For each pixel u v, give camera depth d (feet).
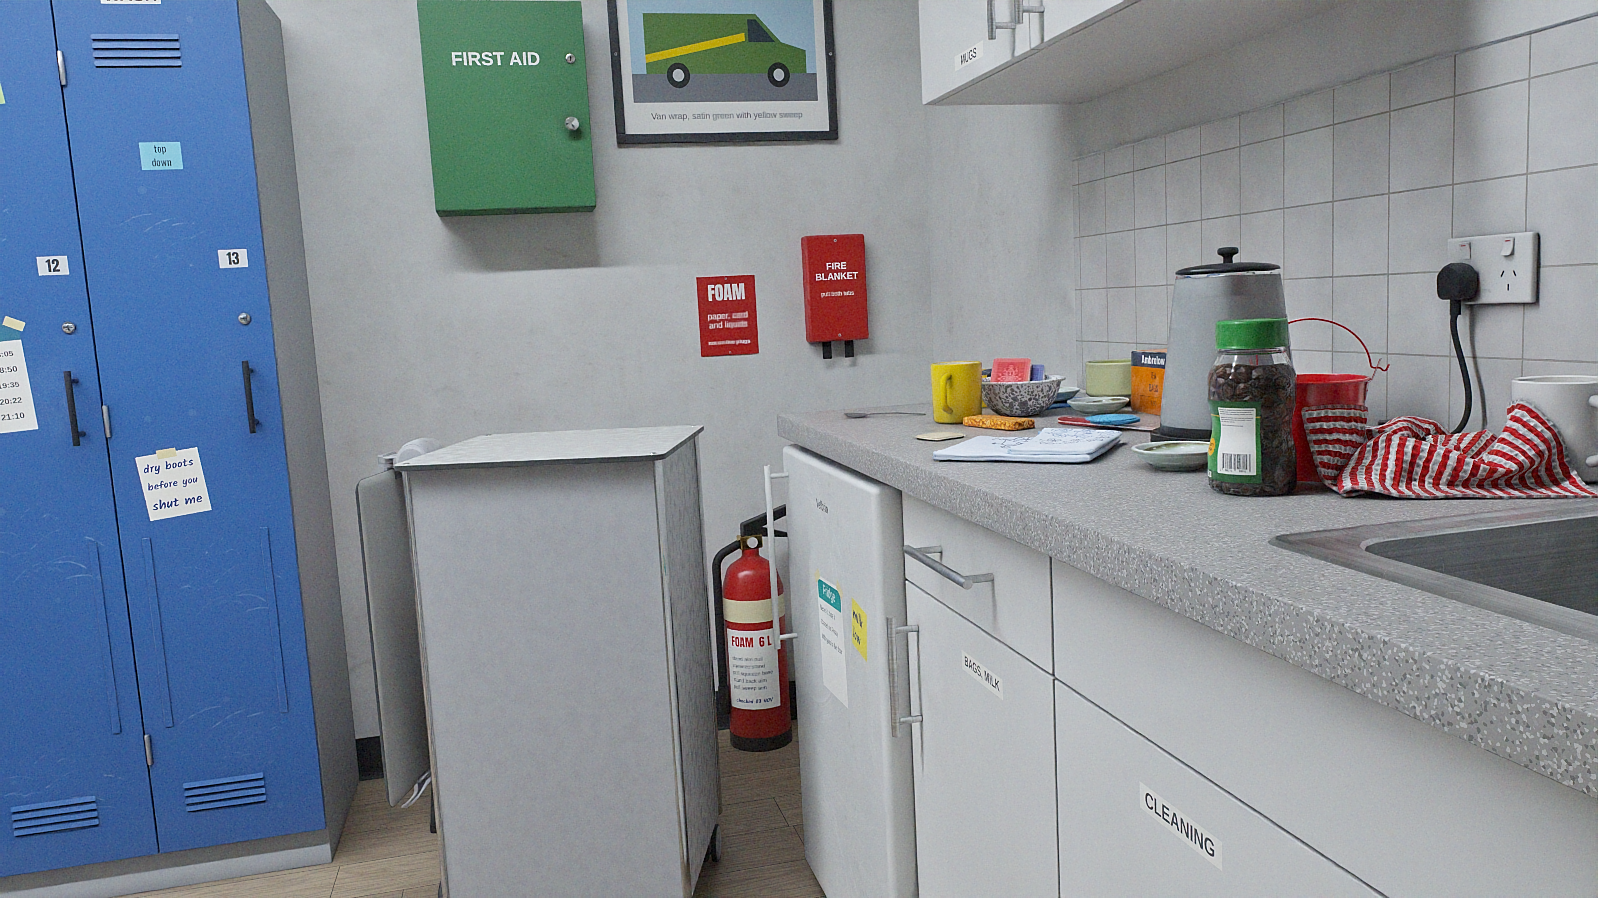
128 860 7.431
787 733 9.386
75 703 7.202
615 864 6.318
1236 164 5.600
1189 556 2.797
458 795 6.340
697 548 7.152
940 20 6.464
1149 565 2.879
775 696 9.261
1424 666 2.011
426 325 8.902
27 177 6.834
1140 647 3.211
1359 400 3.672
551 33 8.430
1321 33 4.993
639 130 9.105
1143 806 3.261
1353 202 4.851
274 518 7.370
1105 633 3.402
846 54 9.474
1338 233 4.953
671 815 6.256
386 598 6.529
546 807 6.308
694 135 9.186
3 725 7.116
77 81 6.844
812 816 6.848
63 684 7.174
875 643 5.277
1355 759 2.392
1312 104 5.046
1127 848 3.377
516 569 6.149
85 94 6.861
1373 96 4.692
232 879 7.589
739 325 9.488
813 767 6.718
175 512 7.222
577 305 9.163
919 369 9.920
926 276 9.846
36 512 7.035
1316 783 2.520
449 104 8.312
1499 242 4.116
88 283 6.972
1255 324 3.458
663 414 9.423
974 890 4.649
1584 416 3.384
